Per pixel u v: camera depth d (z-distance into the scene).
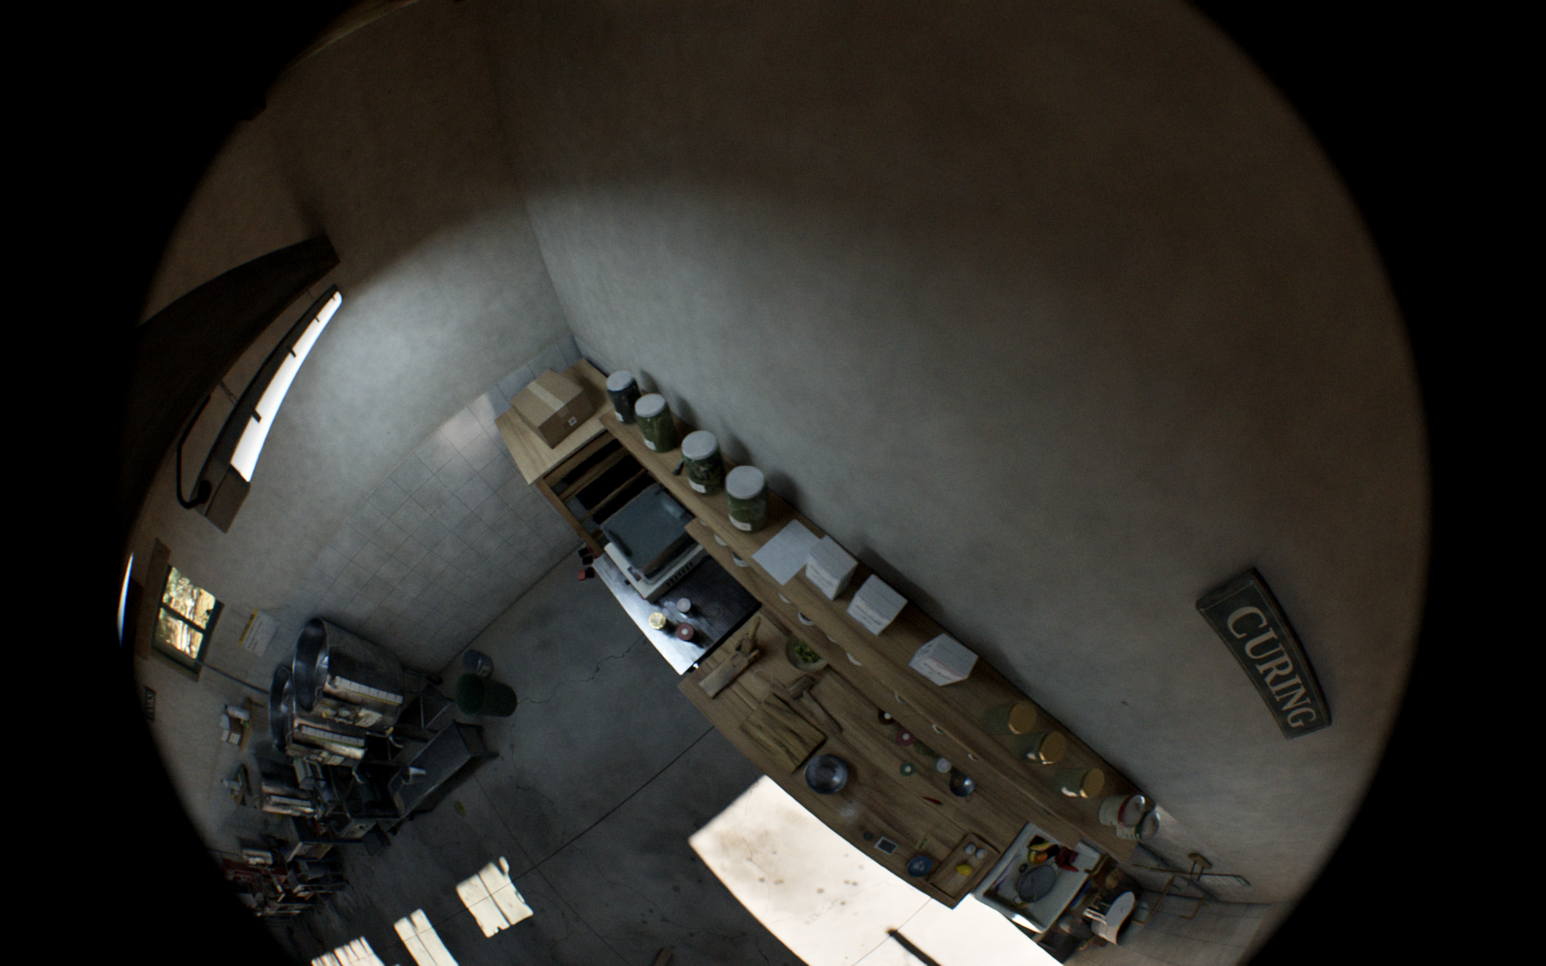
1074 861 0.975
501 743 2.020
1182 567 0.330
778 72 0.287
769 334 0.728
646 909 1.447
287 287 0.259
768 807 1.900
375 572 1.465
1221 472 0.233
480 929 1.033
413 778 1.372
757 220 0.531
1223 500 0.242
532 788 1.867
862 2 0.147
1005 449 0.500
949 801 1.226
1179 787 0.439
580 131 0.594
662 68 0.350
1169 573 0.354
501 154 0.872
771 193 0.470
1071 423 0.389
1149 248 0.185
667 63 0.337
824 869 1.647
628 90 0.422
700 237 0.651
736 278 0.674
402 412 1.259
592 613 2.603
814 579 1.010
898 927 1.338
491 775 1.869
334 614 1.253
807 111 0.322
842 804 1.267
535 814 1.759
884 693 1.138
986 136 0.226
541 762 1.983
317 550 1.063
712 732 2.171
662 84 0.382
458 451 1.645
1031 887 0.985
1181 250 0.157
